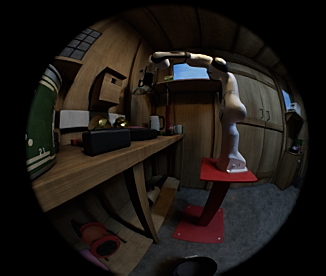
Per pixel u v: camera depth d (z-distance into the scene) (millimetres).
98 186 367
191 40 565
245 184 883
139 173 217
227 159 371
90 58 170
